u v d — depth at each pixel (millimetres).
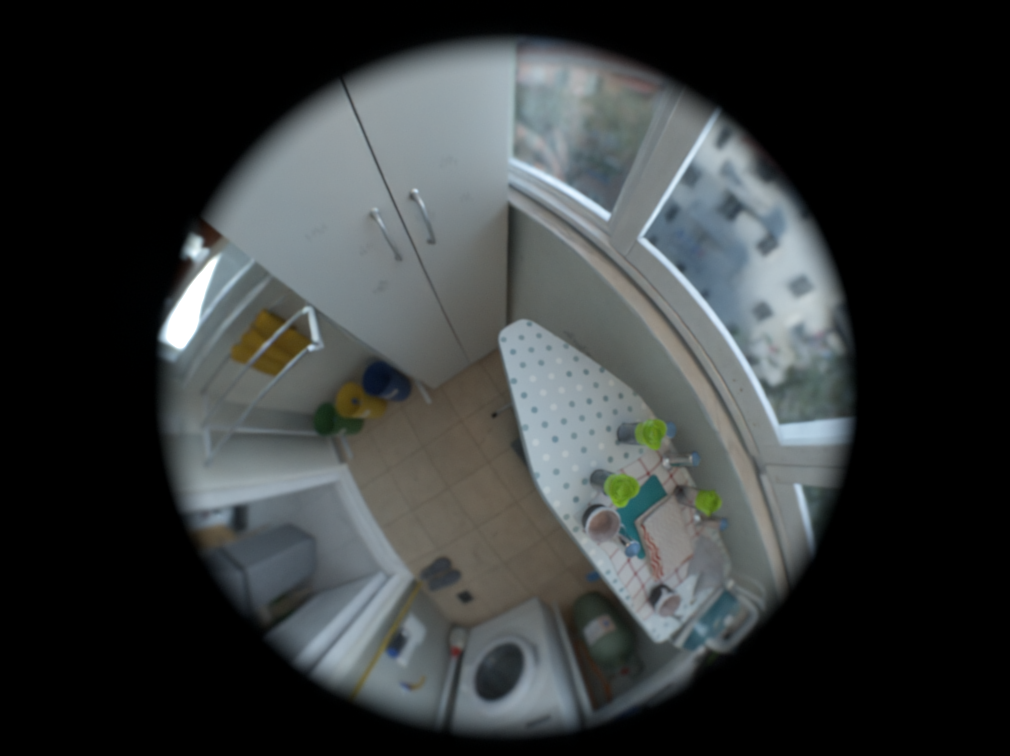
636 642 616
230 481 403
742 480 257
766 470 233
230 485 412
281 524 1023
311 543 969
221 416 469
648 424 322
